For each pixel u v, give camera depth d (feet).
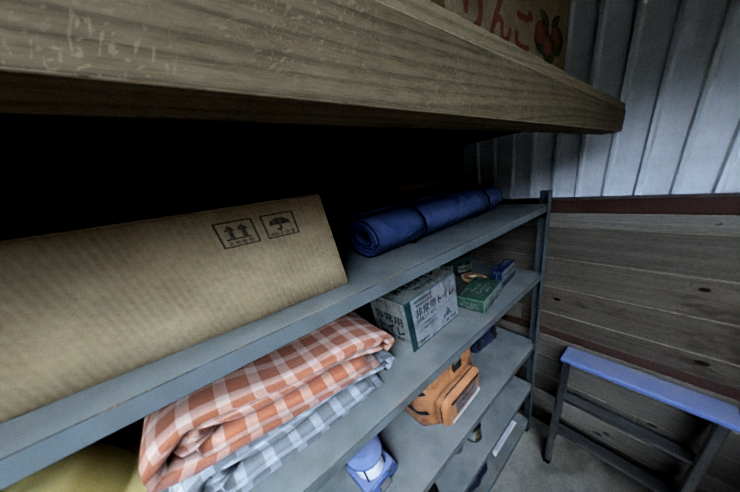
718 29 1.800
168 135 1.074
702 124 2.030
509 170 3.301
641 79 2.157
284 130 1.273
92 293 0.687
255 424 1.155
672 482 3.243
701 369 2.510
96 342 0.714
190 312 0.842
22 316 0.620
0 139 0.855
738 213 1.911
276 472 1.252
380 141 2.037
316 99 0.401
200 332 0.874
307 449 1.343
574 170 2.788
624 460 3.309
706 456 2.464
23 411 0.655
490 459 3.909
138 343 0.774
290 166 2.107
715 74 1.876
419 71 0.529
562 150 2.787
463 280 3.023
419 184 2.145
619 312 2.825
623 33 2.119
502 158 3.299
